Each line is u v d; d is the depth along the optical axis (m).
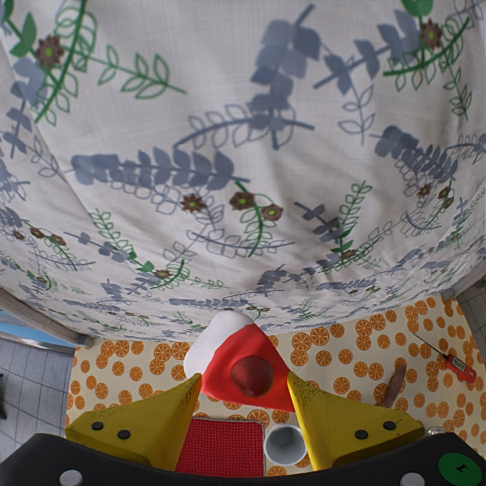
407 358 0.344
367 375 0.338
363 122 0.092
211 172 0.111
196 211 0.133
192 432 0.286
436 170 0.116
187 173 0.110
